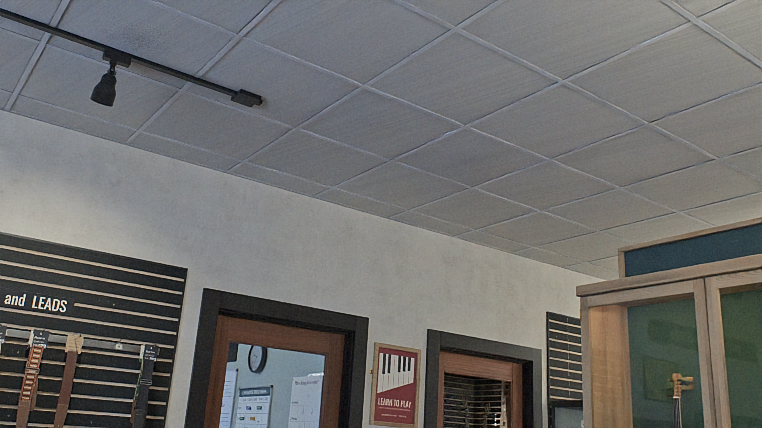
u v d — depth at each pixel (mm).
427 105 3402
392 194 4624
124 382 3775
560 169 4060
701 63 2907
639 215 4734
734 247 3064
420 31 2804
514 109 3389
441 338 5127
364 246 4928
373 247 4973
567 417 5695
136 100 3534
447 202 4712
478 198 4605
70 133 3909
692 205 4492
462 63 3017
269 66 3138
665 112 3329
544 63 2978
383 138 3795
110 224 3930
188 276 4131
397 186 4478
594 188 4312
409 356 4940
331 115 3568
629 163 3923
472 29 2770
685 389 2989
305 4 2677
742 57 2848
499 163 4028
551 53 2901
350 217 4911
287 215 4615
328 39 2899
